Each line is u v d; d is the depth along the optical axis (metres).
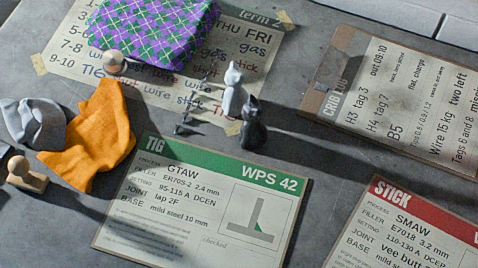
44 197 1.004
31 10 1.188
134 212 0.991
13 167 0.948
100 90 1.099
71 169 1.024
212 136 1.062
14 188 1.011
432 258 0.961
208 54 1.143
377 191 1.014
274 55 1.144
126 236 0.972
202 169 1.029
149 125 1.071
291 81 1.118
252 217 0.990
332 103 1.091
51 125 1.045
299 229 0.984
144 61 1.117
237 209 0.996
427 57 1.142
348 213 0.998
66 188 1.012
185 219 0.986
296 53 1.148
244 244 0.968
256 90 1.107
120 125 1.056
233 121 1.076
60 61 1.131
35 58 1.133
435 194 1.016
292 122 1.077
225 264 0.952
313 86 1.109
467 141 1.059
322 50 1.152
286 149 1.052
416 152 1.047
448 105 1.093
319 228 0.985
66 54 1.139
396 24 1.196
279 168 1.035
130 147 1.027
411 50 1.149
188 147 1.048
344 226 0.985
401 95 1.101
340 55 1.131
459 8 1.104
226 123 1.074
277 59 1.141
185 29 1.126
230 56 1.141
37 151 1.044
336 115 1.080
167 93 1.101
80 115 1.070
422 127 1.071
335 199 1.009
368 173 1.032
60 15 1.183
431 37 1.190
